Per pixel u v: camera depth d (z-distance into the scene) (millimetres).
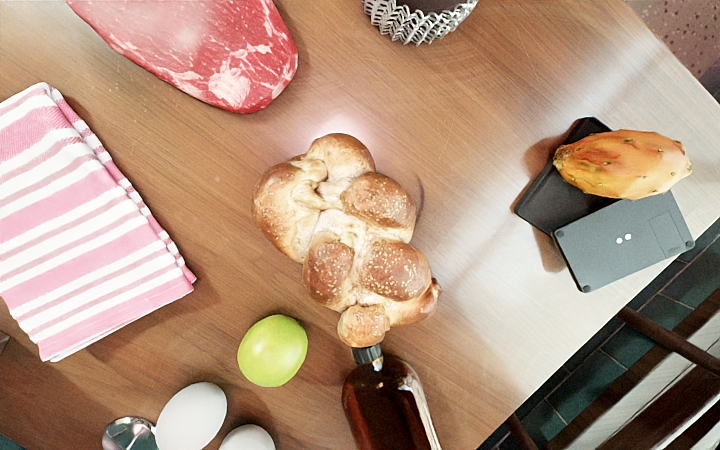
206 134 280
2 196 272
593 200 313
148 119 274
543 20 272
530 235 321
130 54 248
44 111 248
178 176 287
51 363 327
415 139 291
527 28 273
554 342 354
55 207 278
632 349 713
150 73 265
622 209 296
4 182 270
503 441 824
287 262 314
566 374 794
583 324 350
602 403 649
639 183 245
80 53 259
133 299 298
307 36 265
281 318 298
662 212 295
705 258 707
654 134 248
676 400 512
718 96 926
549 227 318
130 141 278
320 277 241
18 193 272
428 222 311
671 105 296
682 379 523
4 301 308
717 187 318
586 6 271
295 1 258
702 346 607
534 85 284
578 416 670
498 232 318
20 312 285
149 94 269
